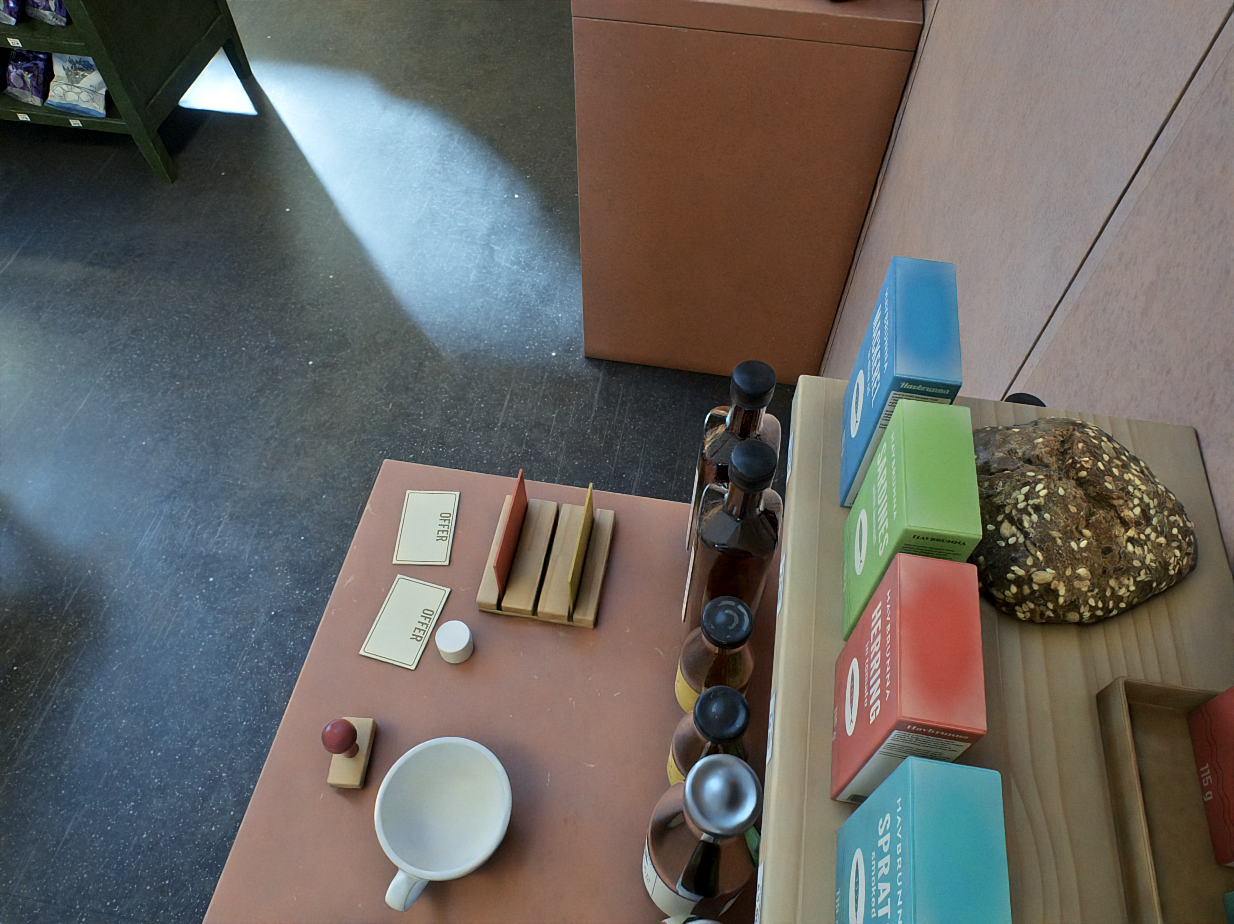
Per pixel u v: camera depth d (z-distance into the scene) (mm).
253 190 2638
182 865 1577
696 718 609
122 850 1590
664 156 1742
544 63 3046
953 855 259
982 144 1005
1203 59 542
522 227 2562
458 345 2297
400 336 2312
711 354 2191
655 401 2200
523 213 2597
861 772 331
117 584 1891
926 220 1236
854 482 430
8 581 1891
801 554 435
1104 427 483
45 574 1902
